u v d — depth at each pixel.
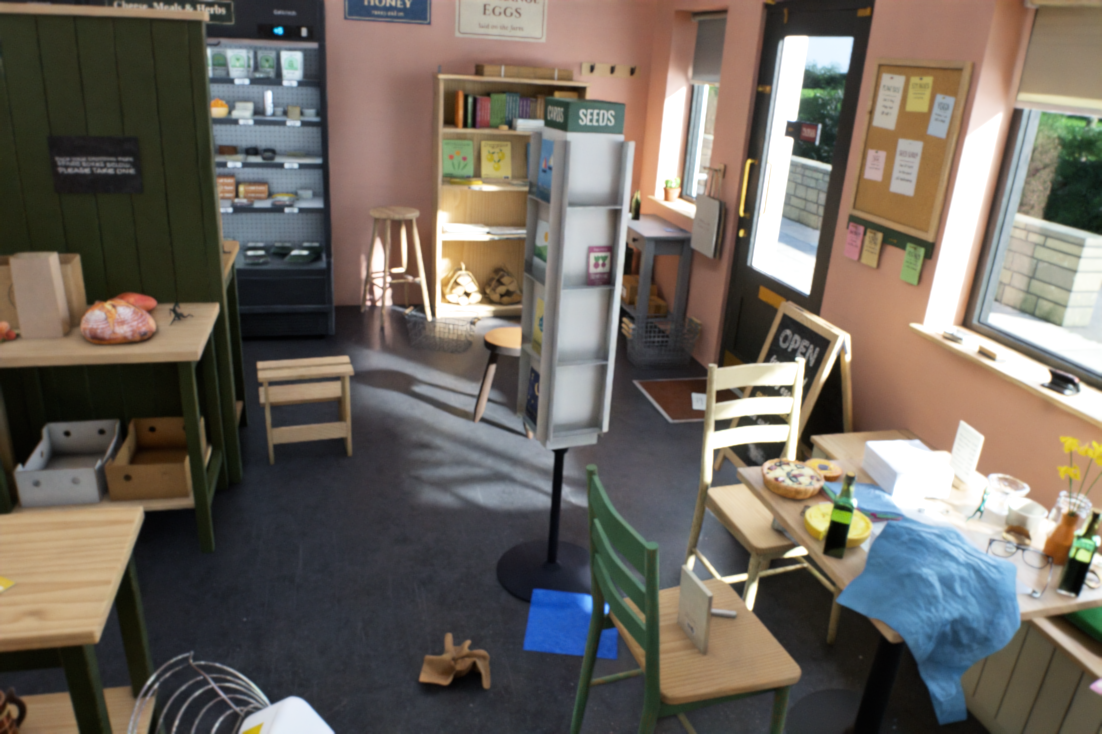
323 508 3.234
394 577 2.842
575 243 2.384
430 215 5.687
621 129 2.309
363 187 5.497
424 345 5.092
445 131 5.172
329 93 5.217
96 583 1.458
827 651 2.609
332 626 2.577
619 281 2.490
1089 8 2.503
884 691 2.122
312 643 2.495
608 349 2.534
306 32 4.387
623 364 4.996
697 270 5.095
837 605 2.583
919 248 3.091
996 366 2.716
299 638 2.512
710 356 4.964
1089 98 2.522
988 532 1.945
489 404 4.301
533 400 2.651
